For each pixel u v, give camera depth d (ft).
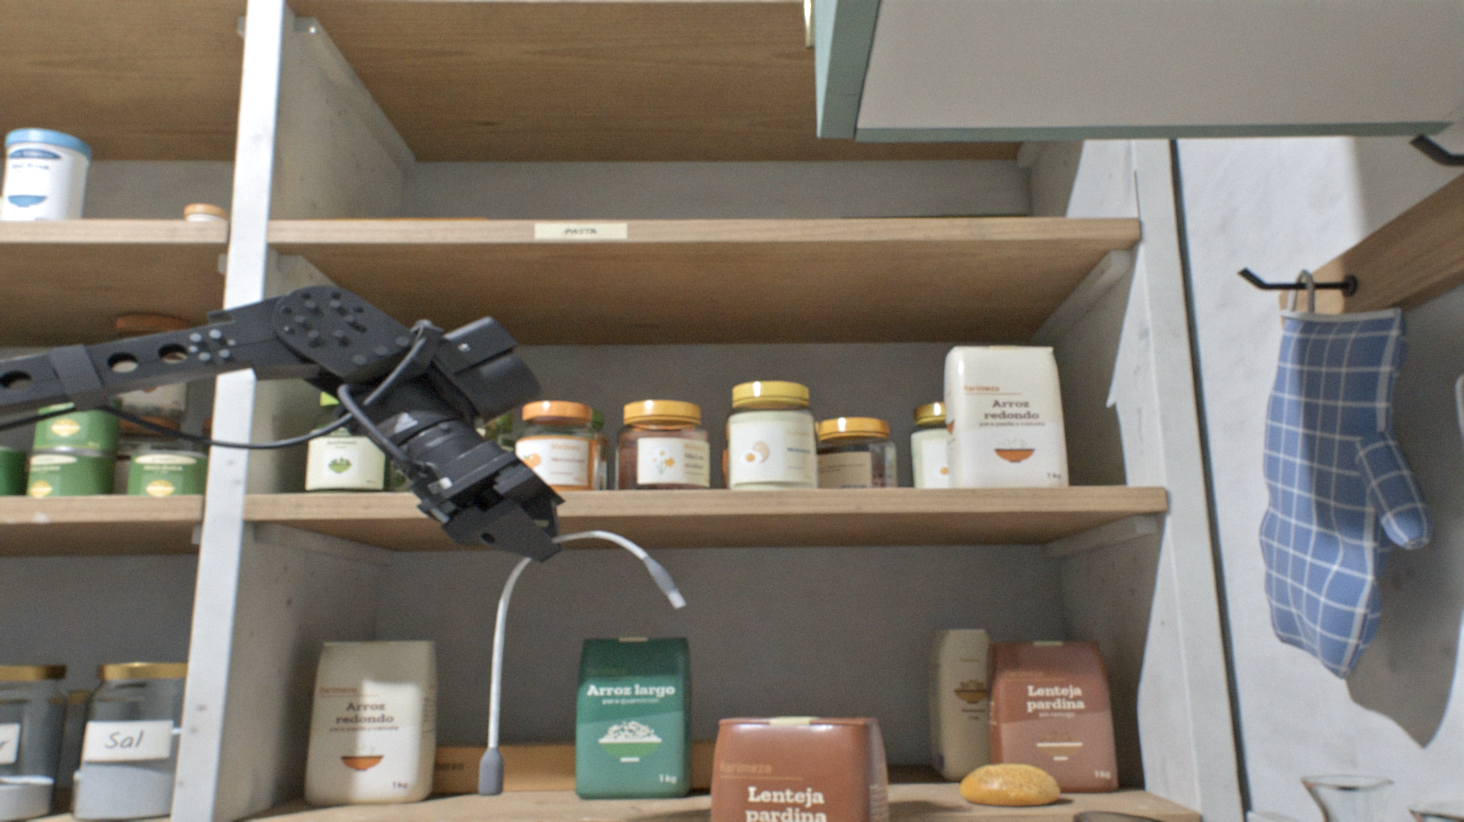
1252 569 3.135
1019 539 4.263
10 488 3.777
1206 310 3.422
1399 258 2.296
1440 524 2.284
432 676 3.632
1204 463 3.451
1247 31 1.819
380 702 3.526
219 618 3.231
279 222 3.493
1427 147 1.832
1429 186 2.310
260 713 3.401
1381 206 2.482
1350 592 2.245
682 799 3.461
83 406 2.501
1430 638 2.327
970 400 3.566
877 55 1.871
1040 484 3.516
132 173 4.893
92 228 3.480
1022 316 4.352
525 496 2.601
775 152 4.812
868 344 4.764
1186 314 3.578
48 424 3.757
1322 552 2.328
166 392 4.133
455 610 4.488
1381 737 2.516
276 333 2.556
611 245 3.520
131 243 3.478
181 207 4.861
